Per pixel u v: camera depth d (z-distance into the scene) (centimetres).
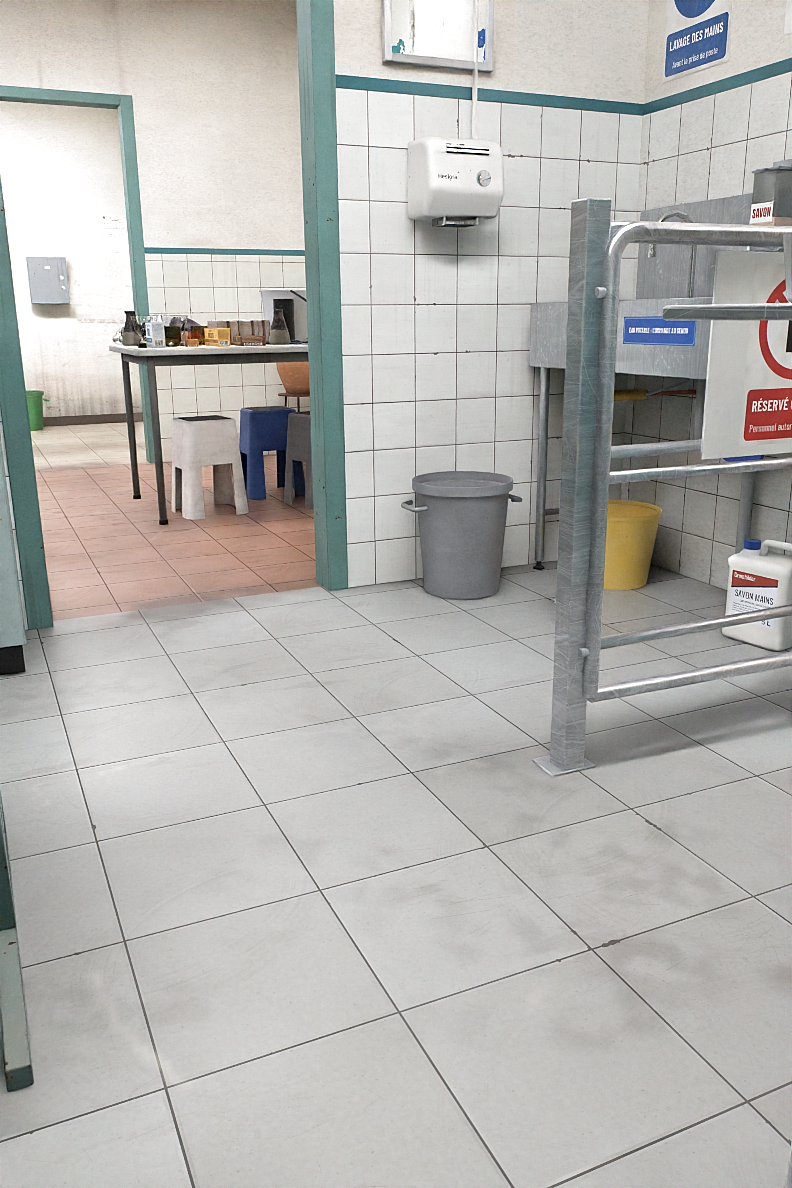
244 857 158.1
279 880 151.5
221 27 547.3
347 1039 117.9
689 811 171.1
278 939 137.1
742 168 279.3
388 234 290.0
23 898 147.5
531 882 150.2
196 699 223.9
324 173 277.0
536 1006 123.2
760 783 181.0
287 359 419.6
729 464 180.1
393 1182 98.3
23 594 272.7
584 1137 103.5
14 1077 110.1
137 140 544.2
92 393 813.9
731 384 176.0
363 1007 123.4
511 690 227.3
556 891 147.8
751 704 217.6
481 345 312.4
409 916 142.0
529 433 328.5
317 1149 102.4
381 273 292.2
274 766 190.0
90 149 766.2
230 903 145.7
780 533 283.6
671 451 178.2
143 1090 110.4
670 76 301.9
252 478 467.7
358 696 224.7
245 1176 99.2
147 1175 99.4
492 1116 106.3
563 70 300.6
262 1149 102.4
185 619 283.7
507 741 200.1
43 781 184.9
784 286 174.8
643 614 283.7
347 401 298.2
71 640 266.2
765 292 173.5
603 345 163.2
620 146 314.9
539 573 330.0
